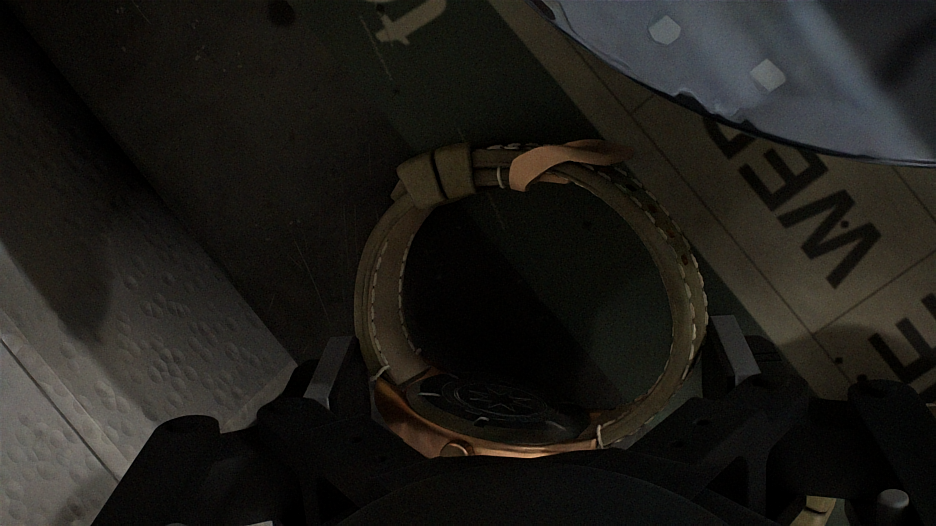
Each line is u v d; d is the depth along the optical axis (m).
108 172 0.311
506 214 0.269
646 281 0.265
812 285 0.256
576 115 0.258
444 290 0.279
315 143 0.276
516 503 0.129
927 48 0.155
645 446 0.185
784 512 0.211
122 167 0.317
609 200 0.235
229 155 0.283
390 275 0.267
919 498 0.172
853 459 0.209
